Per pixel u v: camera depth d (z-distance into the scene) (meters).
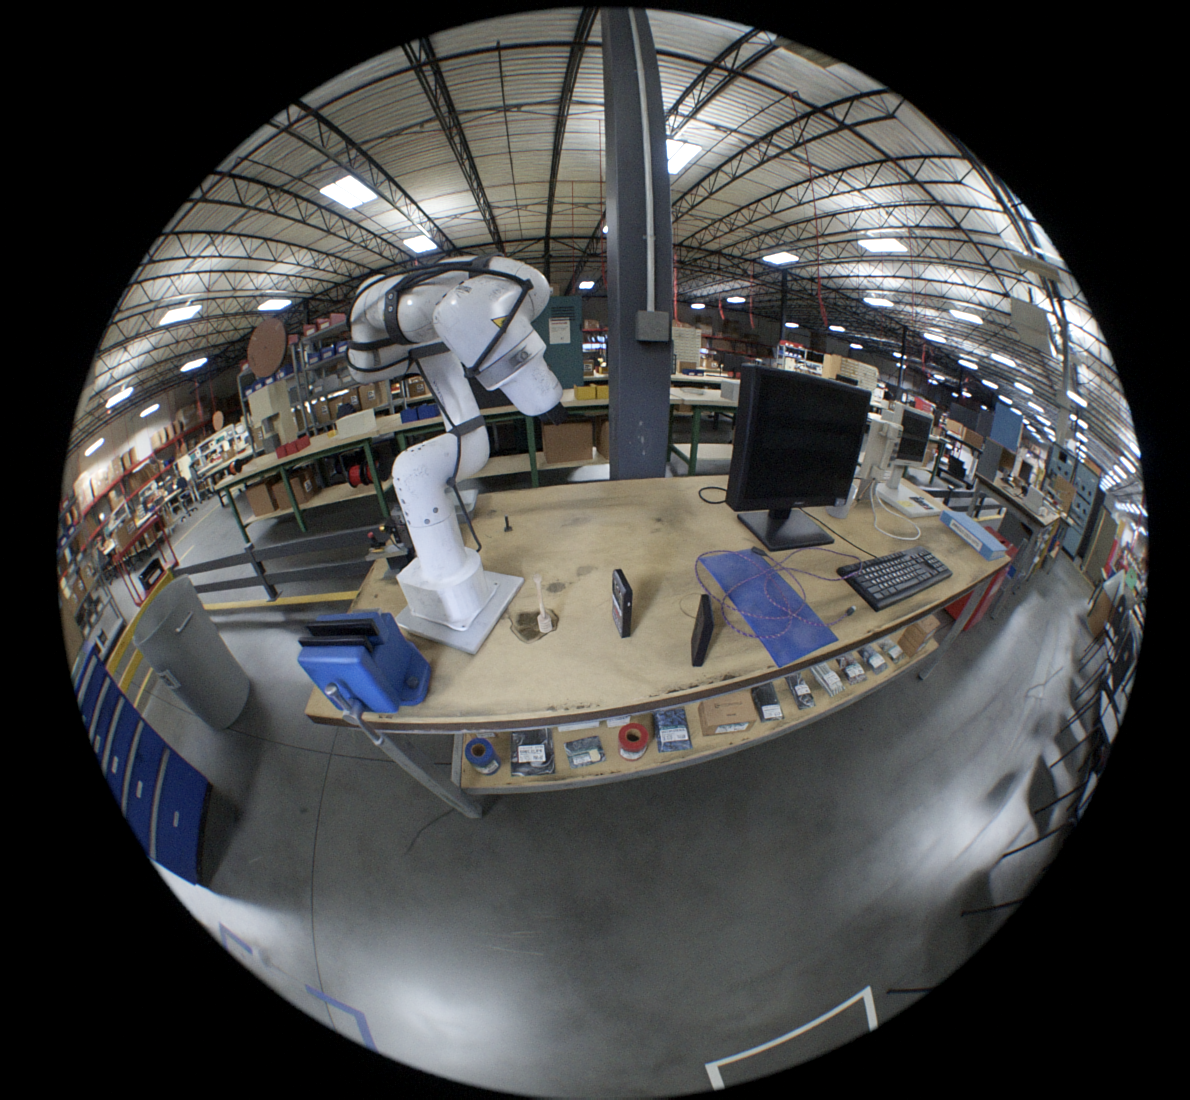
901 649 1.042
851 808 0.734
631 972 0.400
